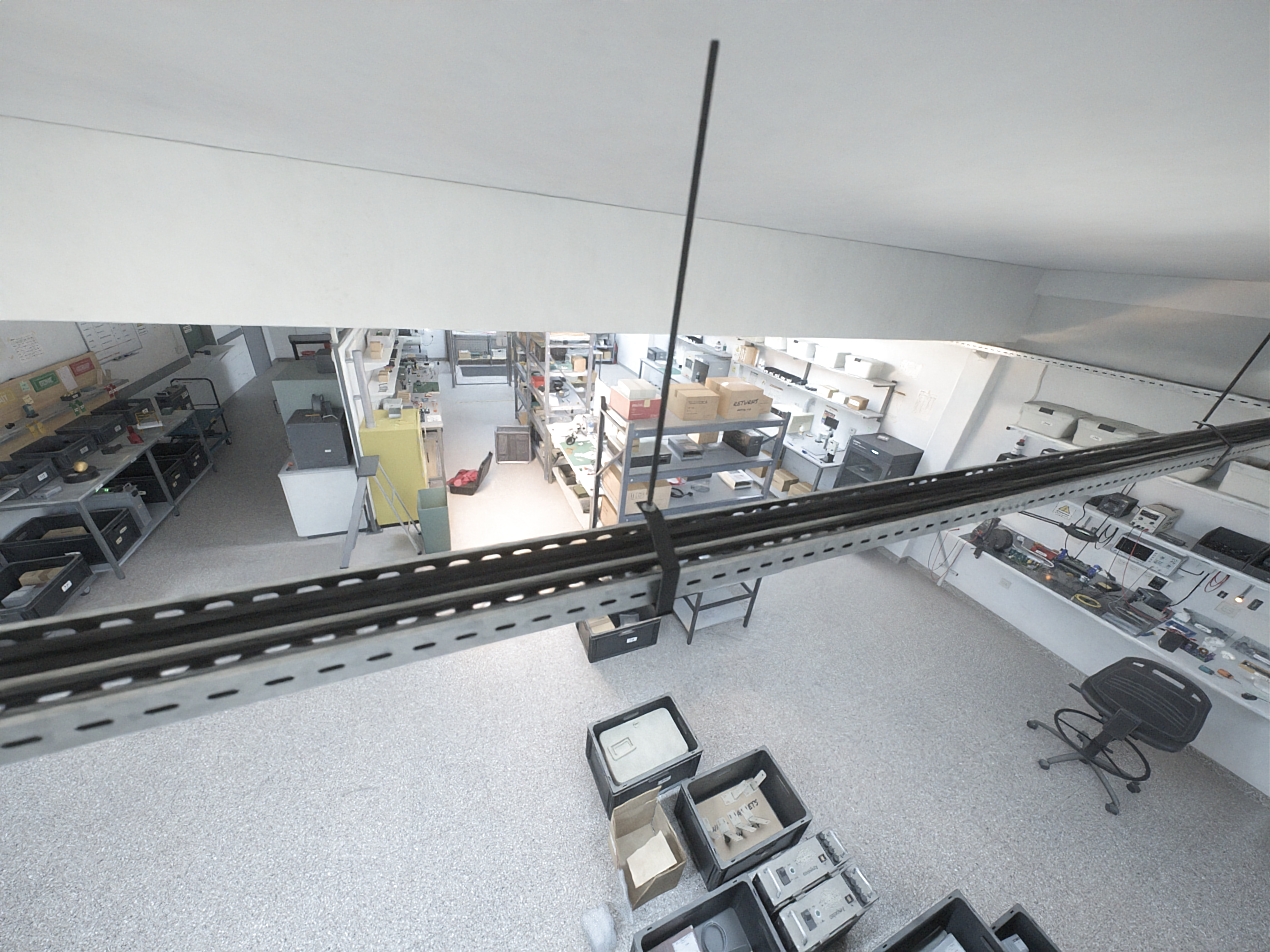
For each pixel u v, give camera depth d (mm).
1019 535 3769
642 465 3311
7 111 1197
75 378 4134
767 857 2314
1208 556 2720
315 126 986
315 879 2092
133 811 2261
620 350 12002
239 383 7624
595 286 2146
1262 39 334
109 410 4476
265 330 9039
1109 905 2283
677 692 3170
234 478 5178
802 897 1896
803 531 867
